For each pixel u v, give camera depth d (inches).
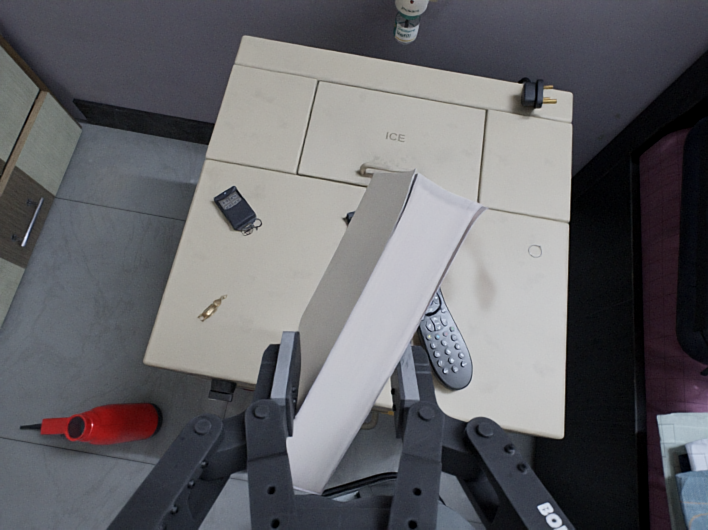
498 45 31.86
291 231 24.72
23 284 45.23
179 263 23.88
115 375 43.07
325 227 24.89
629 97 34.37
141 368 43.37
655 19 28.08
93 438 34.43
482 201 25.83
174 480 5.11
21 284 45.22
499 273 24.58
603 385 33.21
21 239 42.45
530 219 25.64
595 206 38.91
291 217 24.97
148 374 43.24
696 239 26.44
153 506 4.87
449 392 22.58
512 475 5.24
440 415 5.92
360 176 25.97
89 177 49.01
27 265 45.82
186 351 22.55
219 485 5.90
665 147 32.31
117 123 49.74
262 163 25.87
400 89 27.85
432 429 5.74
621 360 31.63
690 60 30.44
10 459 40.53
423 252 6.30
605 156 38.75
